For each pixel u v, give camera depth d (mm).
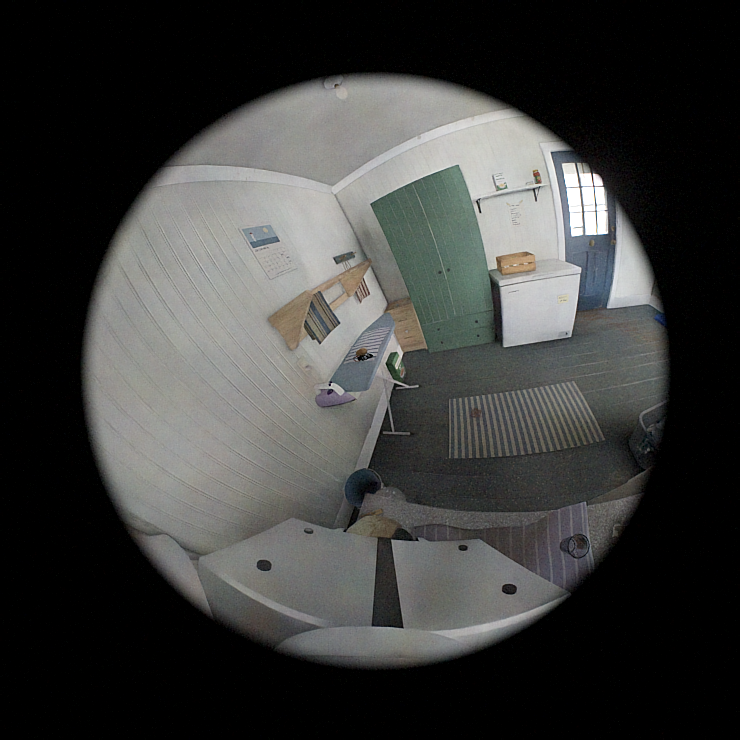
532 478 782
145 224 235
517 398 1250
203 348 553
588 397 847
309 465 969
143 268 286
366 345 1349
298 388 1003
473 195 1177
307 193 1147
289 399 935
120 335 242
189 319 496
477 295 1578
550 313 1237
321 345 1221
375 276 2220
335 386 887
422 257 1508
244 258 719
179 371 456
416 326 2244
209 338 578
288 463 848
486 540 241
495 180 928
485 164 892
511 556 189
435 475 1158
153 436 328
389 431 1685
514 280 1210
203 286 541
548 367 1263
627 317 875
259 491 661
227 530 458
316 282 1228
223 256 611
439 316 1901
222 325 634
